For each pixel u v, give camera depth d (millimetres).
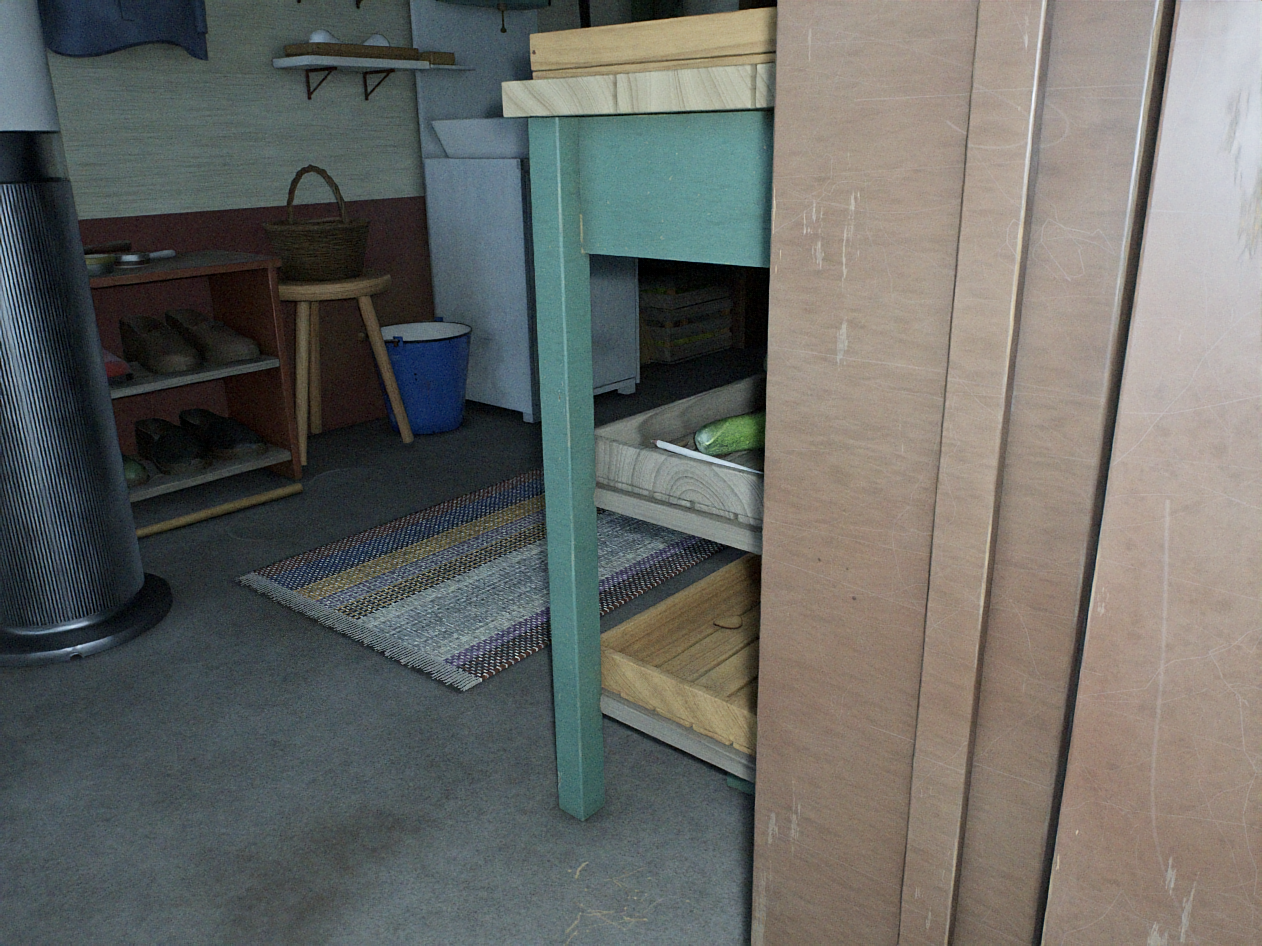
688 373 3306
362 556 1886
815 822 634
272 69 2409
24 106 1374
